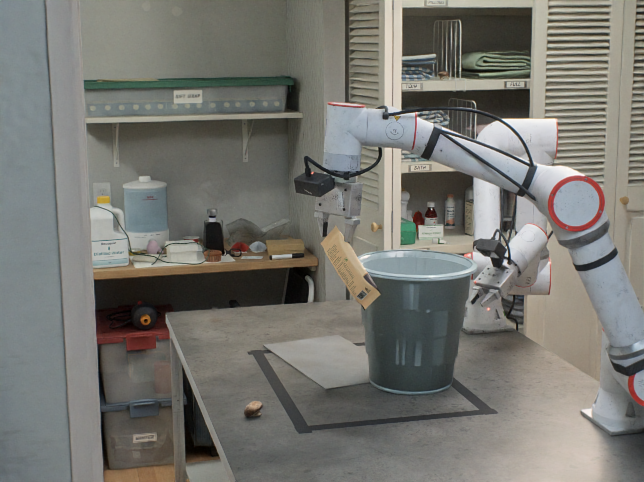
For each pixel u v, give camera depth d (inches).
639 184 169.86
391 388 105.55
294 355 118.10
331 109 86.68
